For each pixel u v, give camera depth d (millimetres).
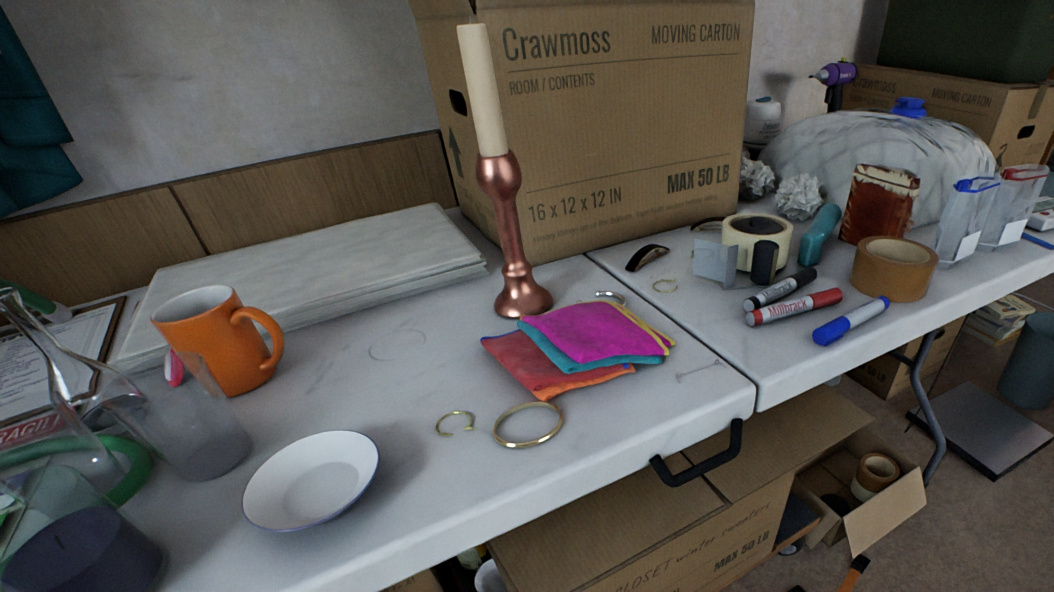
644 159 685
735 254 603
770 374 494
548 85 558
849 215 721
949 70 1108
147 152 690
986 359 1784
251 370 483
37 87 547
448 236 720
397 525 364
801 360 512
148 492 390
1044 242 757
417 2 609
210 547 348
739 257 649
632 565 734
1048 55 1049
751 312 552
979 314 1863
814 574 1146
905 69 1179
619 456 428
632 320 542
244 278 641
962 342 1870
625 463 439
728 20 625
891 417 1549
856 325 550
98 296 726
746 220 669
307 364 527
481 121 453
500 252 736
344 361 529
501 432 438
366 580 352
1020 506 1273
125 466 413
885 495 1170
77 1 562
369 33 757
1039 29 975
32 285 672
